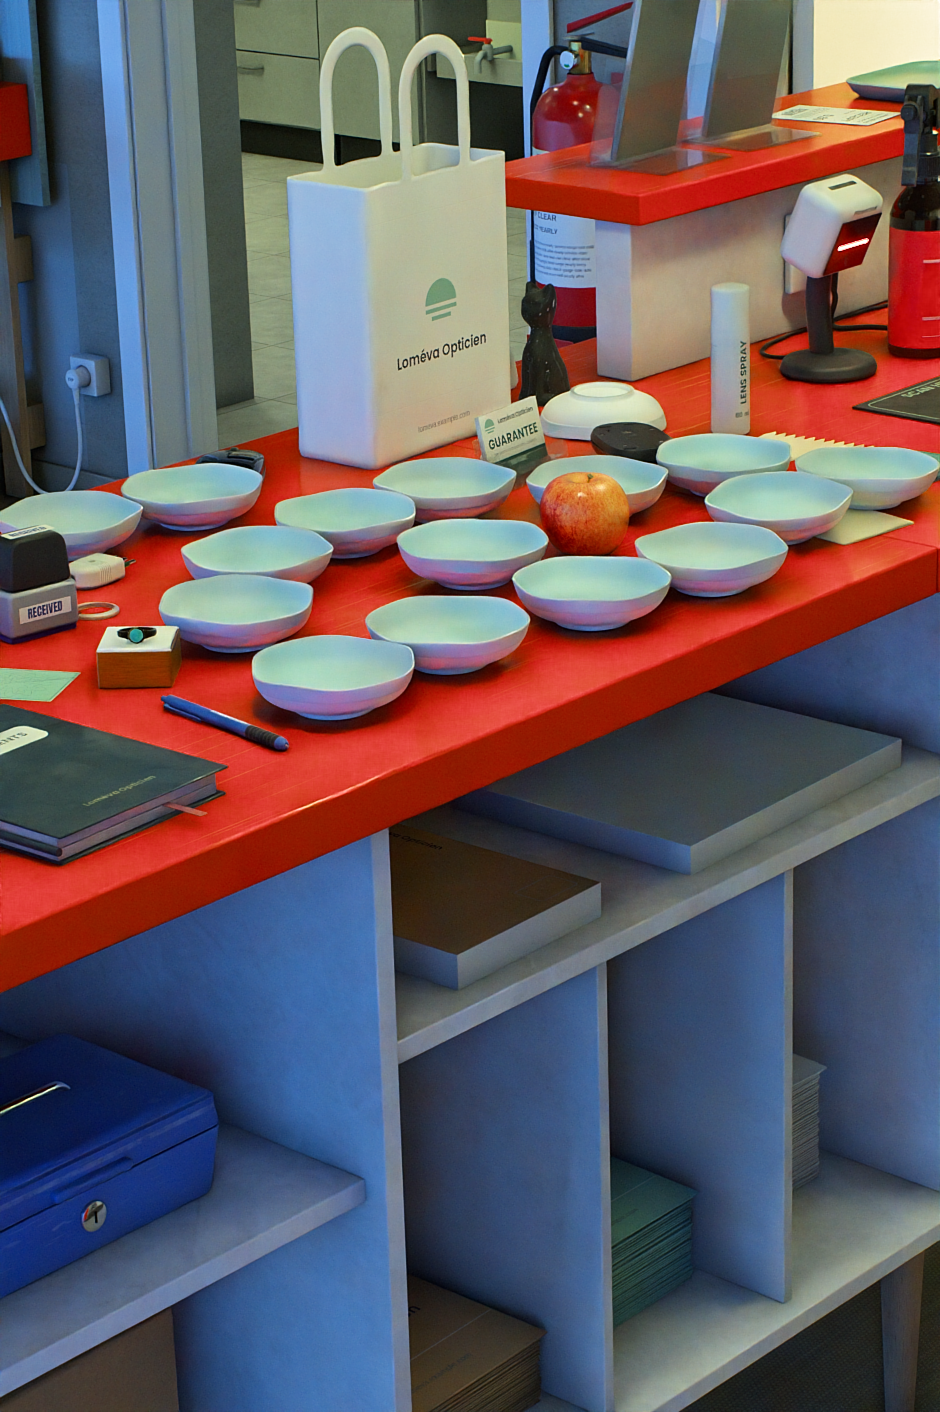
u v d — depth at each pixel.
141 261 5.884
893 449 2.872
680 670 2.483
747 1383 3.221
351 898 2.332
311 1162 2.430
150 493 2.864
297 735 2.338
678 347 3.283
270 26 9.154
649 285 3.230
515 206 3.269
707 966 2.805
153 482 2.871
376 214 2.906
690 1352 2.782
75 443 6.141
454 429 3.047
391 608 2.498
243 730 2.332
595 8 5.039
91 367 5.995
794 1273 2.899
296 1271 2.486
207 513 2.783
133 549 2.768
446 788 2.312
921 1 5.139
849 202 3.161
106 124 5.828
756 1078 2.801
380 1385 2.455
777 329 3.397
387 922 2.332
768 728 2.892
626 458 2.863
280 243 8.265
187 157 5.907
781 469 2.839
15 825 2.143
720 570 2.562
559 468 2.861
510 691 2.411
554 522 2.685
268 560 2.687
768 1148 2.814
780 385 3.212
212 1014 2.472
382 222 2.915
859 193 3.180
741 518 2.694
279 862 2.201
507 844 2.727
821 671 2.958
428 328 2.992
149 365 5.944
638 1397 2.718
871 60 5.082
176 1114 2.339
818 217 3.162
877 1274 2.916
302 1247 2.474
